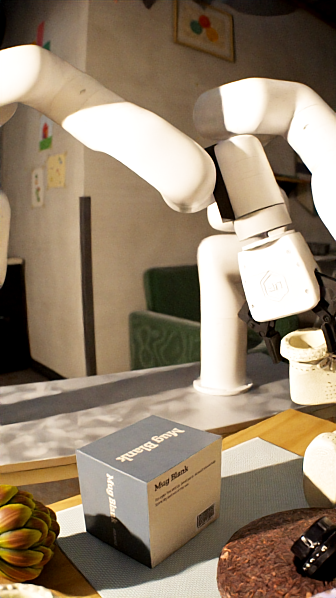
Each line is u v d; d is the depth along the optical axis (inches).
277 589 12.65
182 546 16.65
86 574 14.79
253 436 26.84
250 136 22.04
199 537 17.23
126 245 111.36
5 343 131.89
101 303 109.08
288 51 142.22
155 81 109.15
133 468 15.35
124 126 20.40
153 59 107.54
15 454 25.47
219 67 122.46
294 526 16.12
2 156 144.18
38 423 30.10
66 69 21.78
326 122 21.52
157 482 14.81
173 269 115.38
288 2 139.83
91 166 101.83
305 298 21.85
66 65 21.93
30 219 127.93
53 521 14.98
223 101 24.02
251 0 127.38
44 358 131.46
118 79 102.17
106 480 15.77
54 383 38.31
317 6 152.03
